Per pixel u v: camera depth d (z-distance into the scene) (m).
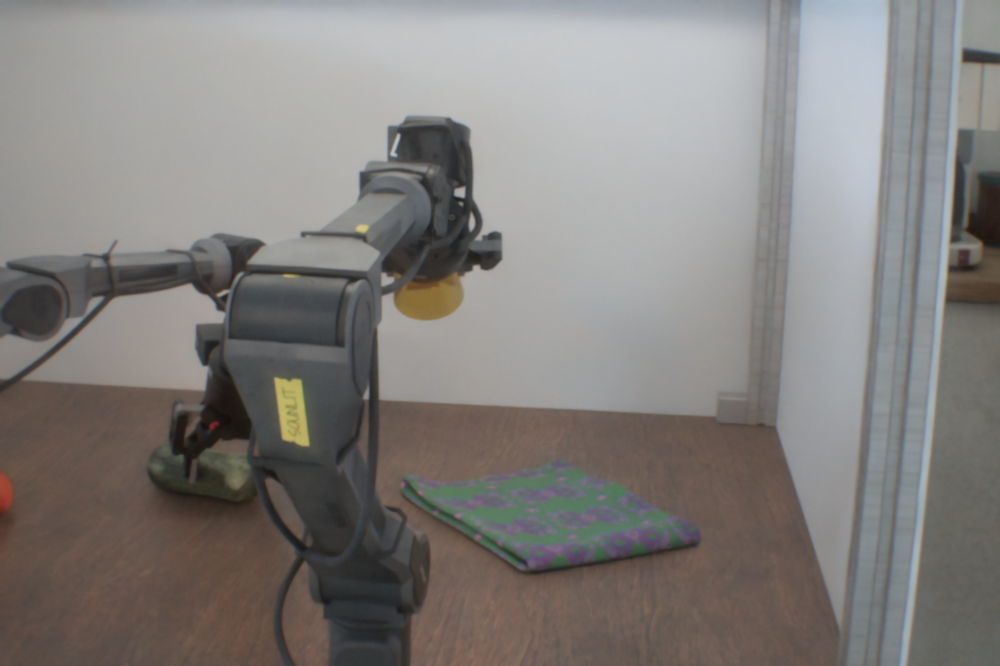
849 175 1.530
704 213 2.128
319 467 1.021
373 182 1.205
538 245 2.155
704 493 1.842
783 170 2.068
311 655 1.356
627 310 2.163
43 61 2.157
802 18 1.998
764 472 1.930
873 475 1.103
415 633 1.413
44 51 2.154
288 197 2.169
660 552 1.641
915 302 1.076
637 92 2.102
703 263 2.142
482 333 2.186
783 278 2.097
